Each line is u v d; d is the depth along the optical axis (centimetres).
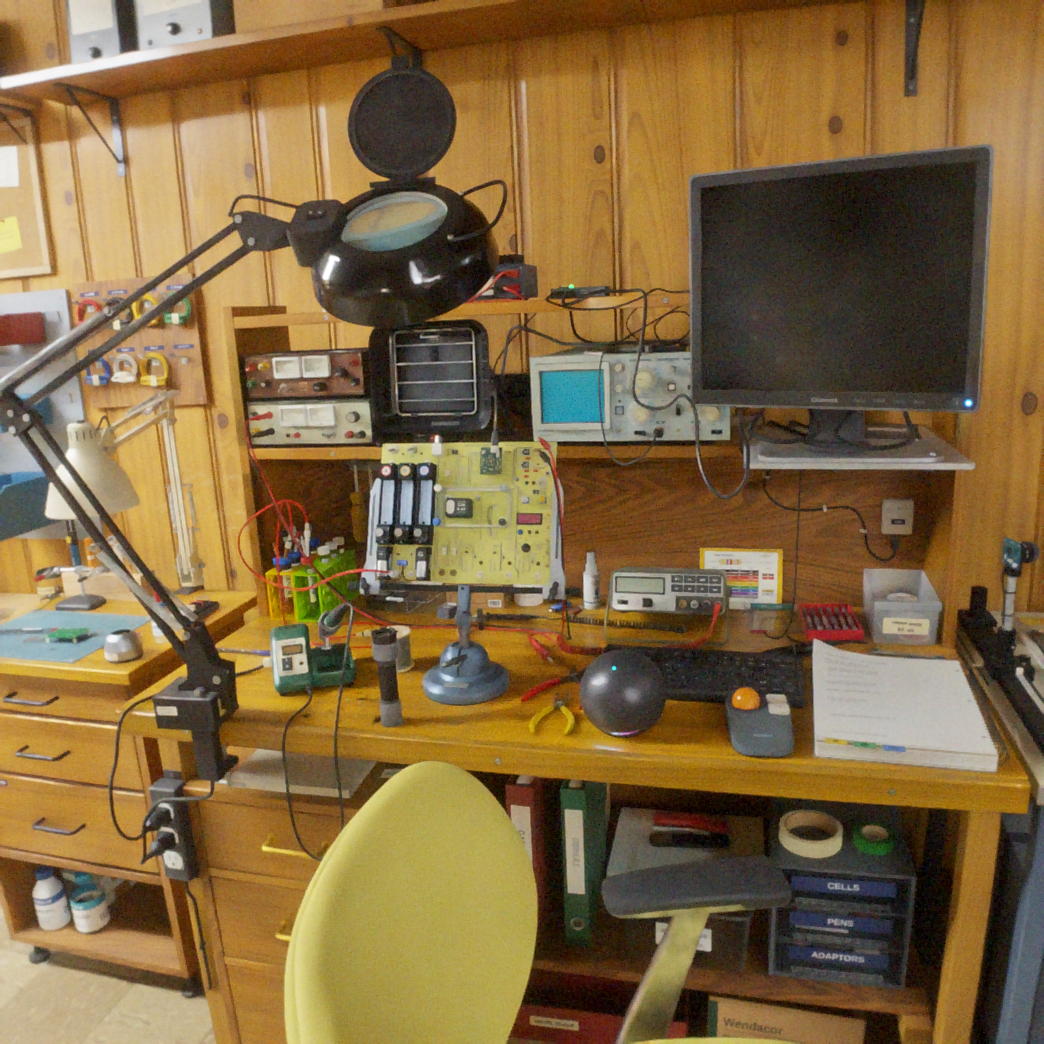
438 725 119.8
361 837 66.3
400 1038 54.6
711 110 160.3
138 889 191.4
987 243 101.3
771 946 129.6
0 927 191.9
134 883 193.4
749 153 160.7
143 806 157.6
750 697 113.2
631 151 165.7
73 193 198.2
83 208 198.8
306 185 183.6
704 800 173.6
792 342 116.4
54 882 178.1
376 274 96.5
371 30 155.8
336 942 56.0
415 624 159.7
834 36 152.1
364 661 143.5
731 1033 146.2
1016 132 148.4
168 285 195.8
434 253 96.8
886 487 150.8
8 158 198.9
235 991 146.0
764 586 159.4
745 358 120.2
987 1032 134.3
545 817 142.7
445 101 103.7
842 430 121.8
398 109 104.7
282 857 135.5
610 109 165.2
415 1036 56.8
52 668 152.1
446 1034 61.3
